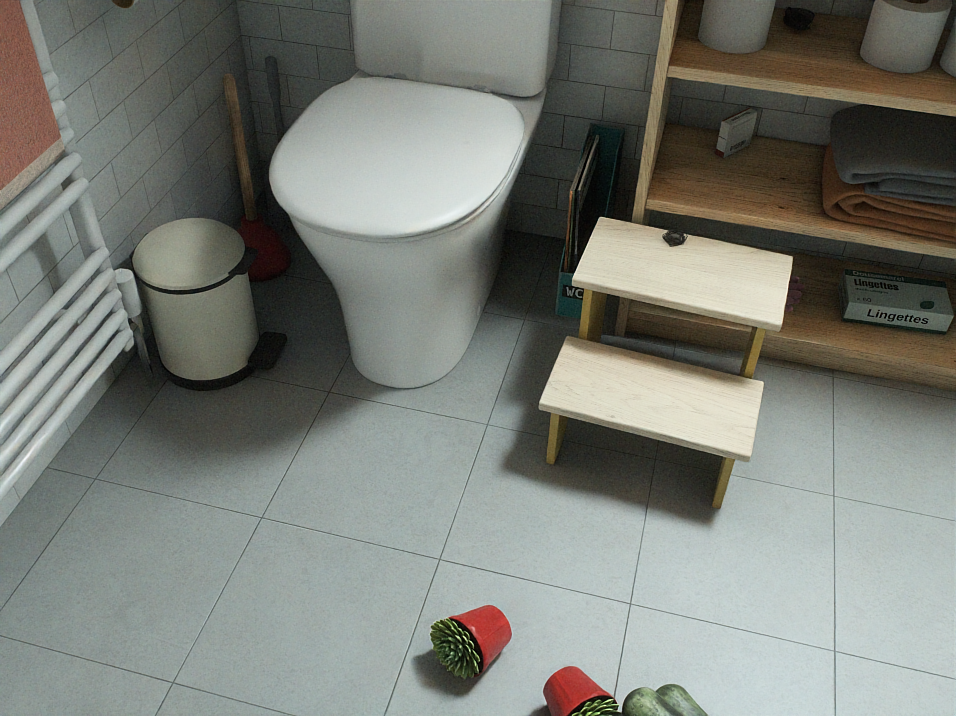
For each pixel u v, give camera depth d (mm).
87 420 1717
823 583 1496
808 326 1836
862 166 1572
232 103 1798
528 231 2158
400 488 1618
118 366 1796
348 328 1742
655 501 1608
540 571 1502
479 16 1666
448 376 1818
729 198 1701
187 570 1491
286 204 1431
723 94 1832
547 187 2069
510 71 1720
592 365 1628
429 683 1361
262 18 1978
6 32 1200
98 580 1474
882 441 1717
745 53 1559
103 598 1451
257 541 1533
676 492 1623
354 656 1389
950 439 1724
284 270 2036
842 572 1511
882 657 1404
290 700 1338
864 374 1842
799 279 1942
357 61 1792
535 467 1657
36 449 1433
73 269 1604
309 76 2040
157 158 1792
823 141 1842
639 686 1364
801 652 1408
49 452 1635
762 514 1592
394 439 1698
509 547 1534
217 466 1645
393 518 1572
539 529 1561
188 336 1687
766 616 1451
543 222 2131
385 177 1469
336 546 1529
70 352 1470
